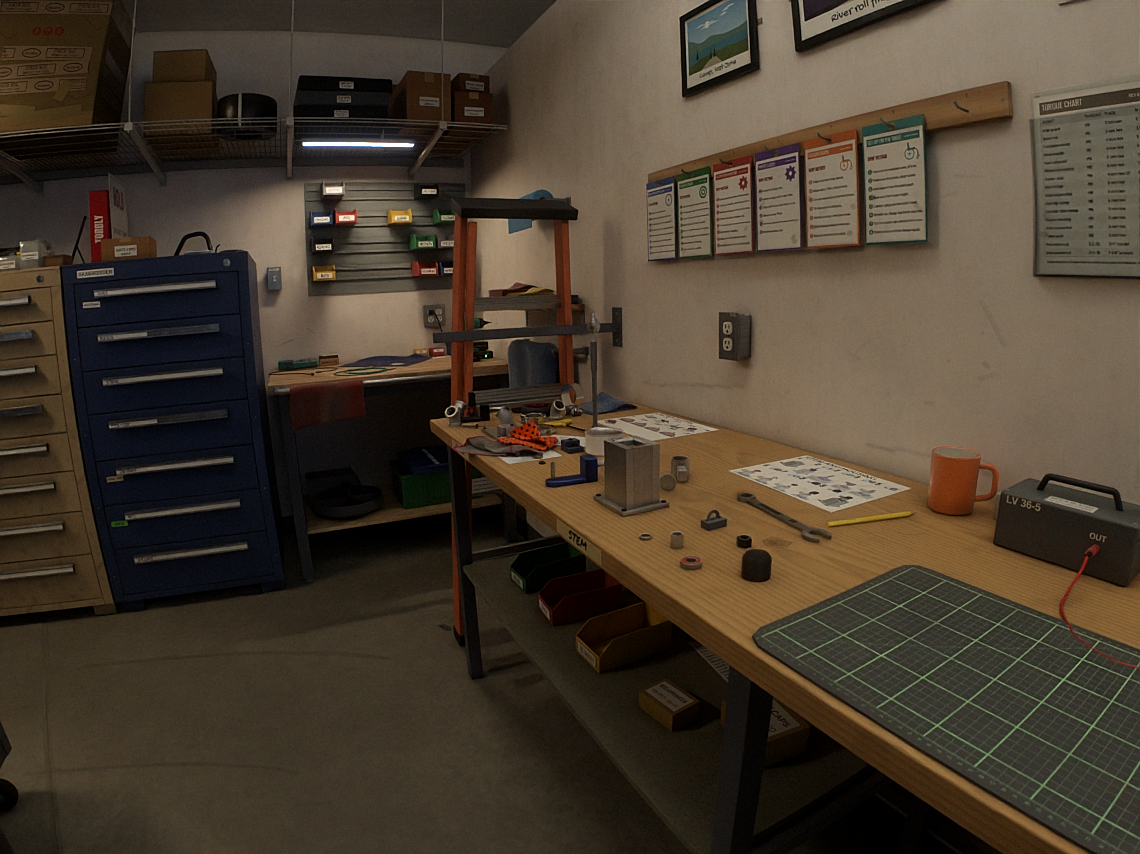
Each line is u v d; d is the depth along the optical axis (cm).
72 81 179.9
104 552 205.9
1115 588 58.2
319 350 305.5
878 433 113.9
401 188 311.2
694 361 166.7
